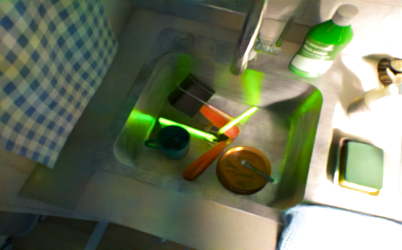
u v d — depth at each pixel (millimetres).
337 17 517
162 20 758
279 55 709
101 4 502
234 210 550
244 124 804
